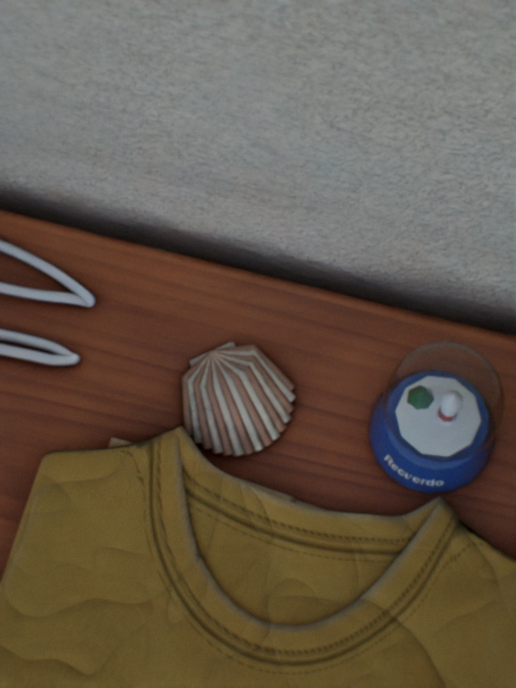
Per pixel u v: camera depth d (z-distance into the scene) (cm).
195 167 83.3
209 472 84.4
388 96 70.8
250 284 89.7
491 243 82.5
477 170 75.2
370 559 83.6
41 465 83.5
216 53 71.3
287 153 78.9
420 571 82.9
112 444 85.3
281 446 86.5
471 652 81.0
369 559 83.6
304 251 90.1
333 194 81.9
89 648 80.2
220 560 83.2
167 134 80.5
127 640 80.8
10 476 86.0
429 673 80.8
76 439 86.7
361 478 85.9
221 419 85.6
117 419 87.1
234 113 76.3
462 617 81.7
